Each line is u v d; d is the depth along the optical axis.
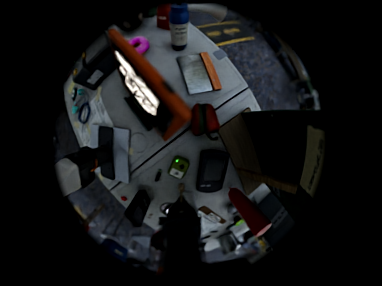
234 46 0.885
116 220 1.117
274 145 0.155
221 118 0.269
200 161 0.266
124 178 0.255
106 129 0.218
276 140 0.141
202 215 0.313
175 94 0.089
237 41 0.866
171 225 0.114
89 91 0.205
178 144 0.268
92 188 0.986
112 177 0.240
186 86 0.246
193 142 0.272
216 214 0.324
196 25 0.776
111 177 0.240
